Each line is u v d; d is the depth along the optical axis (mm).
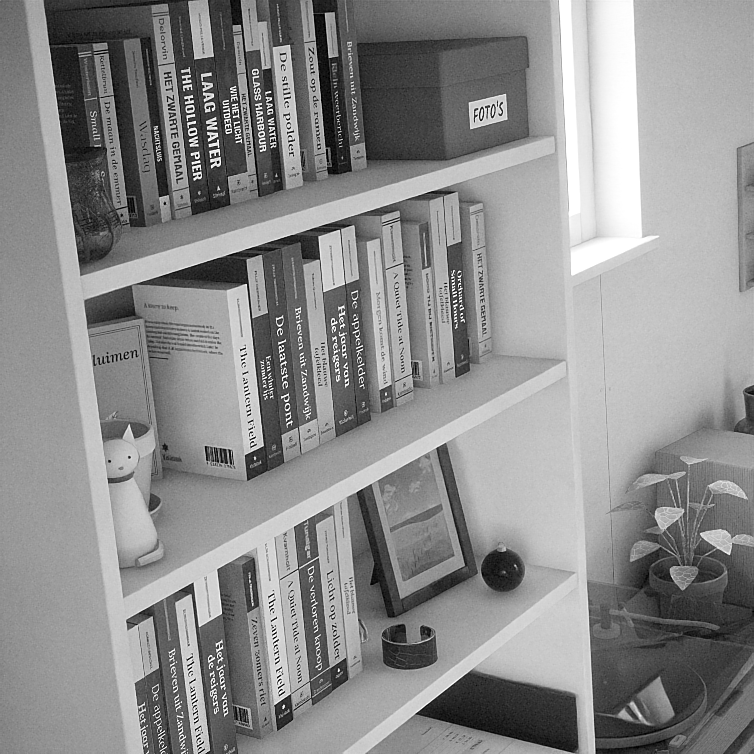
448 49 1751
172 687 1539
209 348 1592
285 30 1615
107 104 1418
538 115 1899
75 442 1286
